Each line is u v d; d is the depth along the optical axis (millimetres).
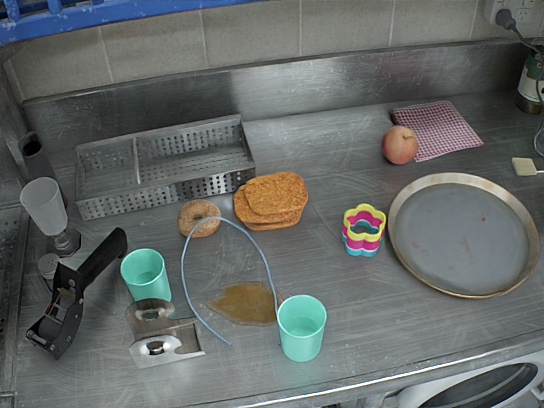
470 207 1098
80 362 892
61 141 1227
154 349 858
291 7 1115
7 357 925
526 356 1144
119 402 845
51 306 917
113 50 1109
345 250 1039
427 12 1177
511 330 909
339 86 1266
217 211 1082
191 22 1099
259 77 1207
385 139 1155
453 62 1268
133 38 1098
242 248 1049
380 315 944
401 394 1220
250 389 860
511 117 1289
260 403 830
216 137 1215
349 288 983
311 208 1111
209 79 1186
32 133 983
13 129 1081
